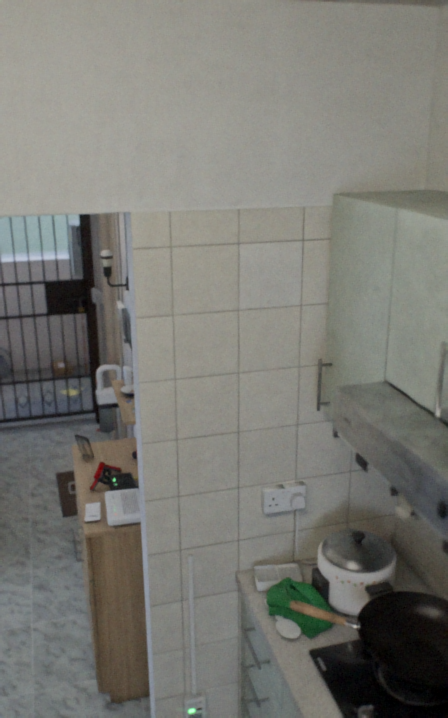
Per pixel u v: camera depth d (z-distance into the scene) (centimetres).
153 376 205.1
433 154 204.0
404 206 165.1
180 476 218.1
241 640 244.2
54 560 387.9
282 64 187.5
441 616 196.4
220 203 194.6
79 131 178.6
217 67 183.1
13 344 681.2
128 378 320.1
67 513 433.7
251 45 183.8
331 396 212.3
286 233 202.8
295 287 208.9
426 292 154.8
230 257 200.3
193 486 220.5
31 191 179.9
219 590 235.9
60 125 176.9
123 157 183.6
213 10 178.5
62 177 180.9
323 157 198.7
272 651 200.1
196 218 194.1
